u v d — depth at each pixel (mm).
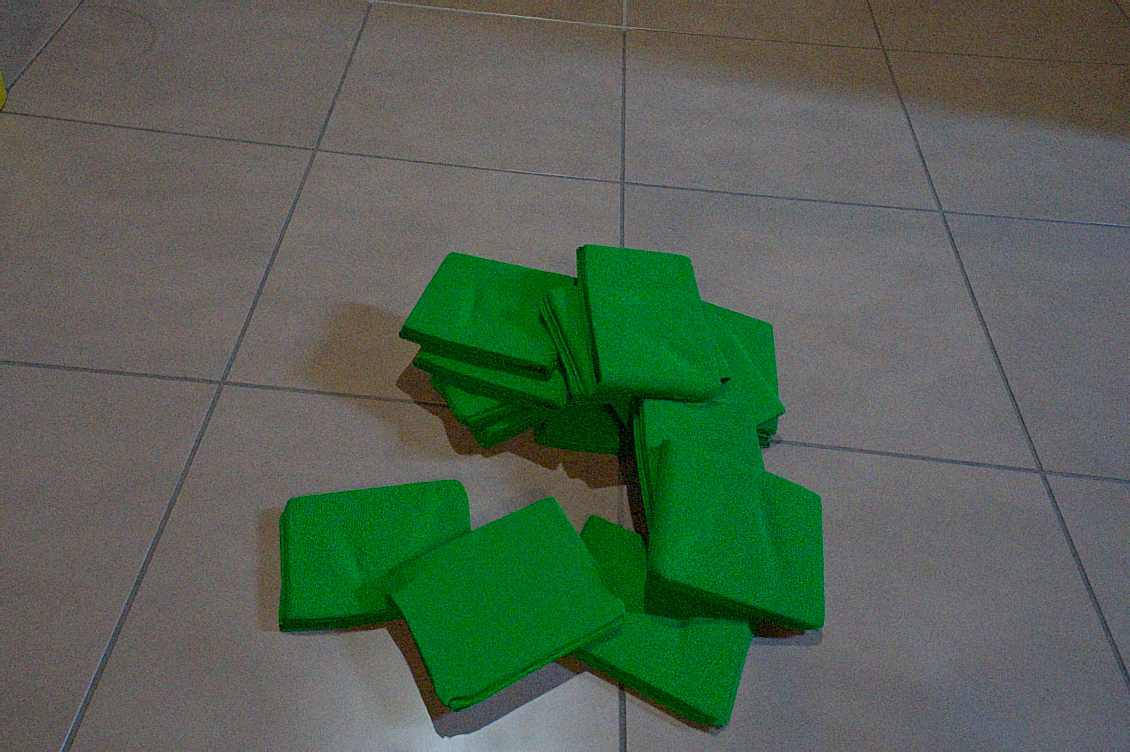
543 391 954
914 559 958
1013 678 882
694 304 996
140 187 1273
